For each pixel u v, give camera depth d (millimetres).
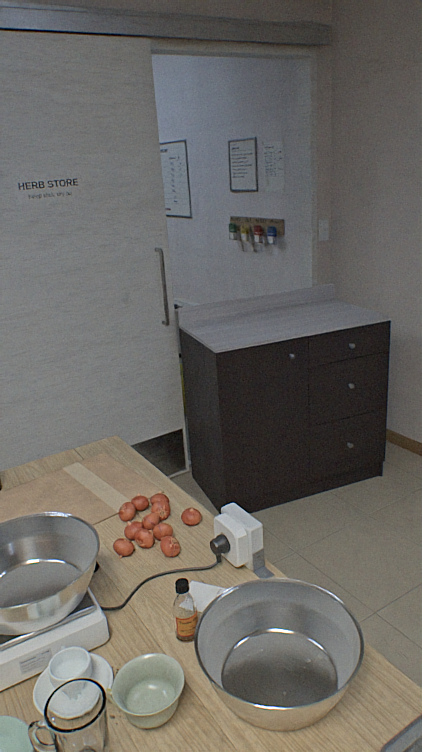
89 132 2446
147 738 808
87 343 2689
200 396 2755
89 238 2565
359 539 2561
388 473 3068
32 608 864
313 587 951
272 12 2819
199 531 1255
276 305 3026
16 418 2597
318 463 2835
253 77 3634
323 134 3177
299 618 963
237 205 4101
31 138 2329
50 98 2328
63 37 2296
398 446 3340
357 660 824
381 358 2784
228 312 2936
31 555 1074
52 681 845
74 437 2778
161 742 801
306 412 2714
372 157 3009
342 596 2239
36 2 2257
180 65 4276
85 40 2343
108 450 1647
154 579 1119
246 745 789
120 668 925
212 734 807
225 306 2919
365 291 3276
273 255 3895
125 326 2772
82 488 1450
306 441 2766
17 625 880
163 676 865
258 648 940
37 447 2688
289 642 947
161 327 2881
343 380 2738
